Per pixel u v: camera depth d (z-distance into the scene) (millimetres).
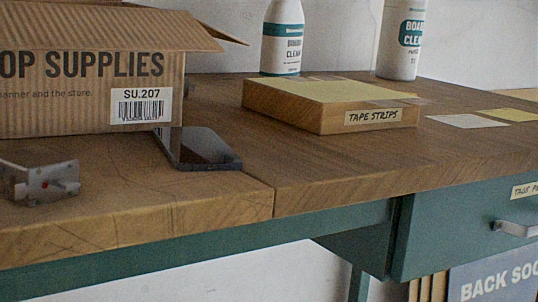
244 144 667
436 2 1452
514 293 1841
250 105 842
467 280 1689
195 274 1254
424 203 685
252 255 1330
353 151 678
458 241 744
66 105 628
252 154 631
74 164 470
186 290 1252
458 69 1567
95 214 444
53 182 457
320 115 727
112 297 1154
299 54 1100
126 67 652
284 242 602
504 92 1695
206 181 536
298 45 1088
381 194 617
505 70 1686
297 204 554
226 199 506
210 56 1137
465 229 746
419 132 801
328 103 729
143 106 674
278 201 539
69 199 467
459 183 691
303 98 750
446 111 964
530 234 772
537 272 1900
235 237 564
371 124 779
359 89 843
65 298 1098
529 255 1858
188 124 733
